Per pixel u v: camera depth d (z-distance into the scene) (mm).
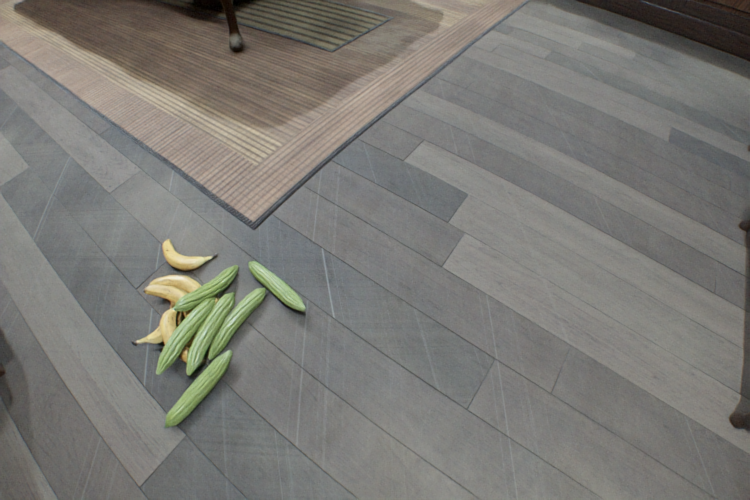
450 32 1532
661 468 564
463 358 700
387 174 990
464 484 568
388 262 830
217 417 632
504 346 712
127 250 849
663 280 795
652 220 905
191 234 877
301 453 600
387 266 824
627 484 553
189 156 1040
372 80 1268
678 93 1314
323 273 814
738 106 1281
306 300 776
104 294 777
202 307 689
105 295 775
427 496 559
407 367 692
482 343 717
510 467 581
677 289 780
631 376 665
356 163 1015
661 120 1190
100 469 568
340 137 1075
